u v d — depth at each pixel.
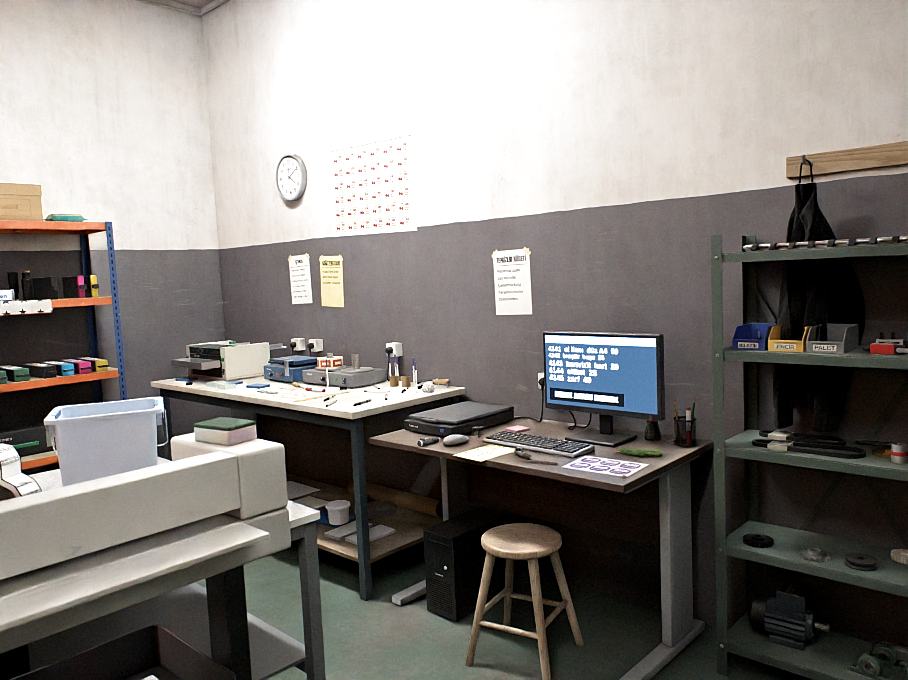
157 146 4.729
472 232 3.456
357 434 3.094
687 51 2.662
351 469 4.272
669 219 2.771
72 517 1.226
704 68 2.625
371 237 3.955
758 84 2.503
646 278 2.860
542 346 3.238
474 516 3.123
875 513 2.380
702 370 2.739
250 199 4.734
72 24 4.331
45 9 4.221
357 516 3.139
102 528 1.263
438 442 2.895
